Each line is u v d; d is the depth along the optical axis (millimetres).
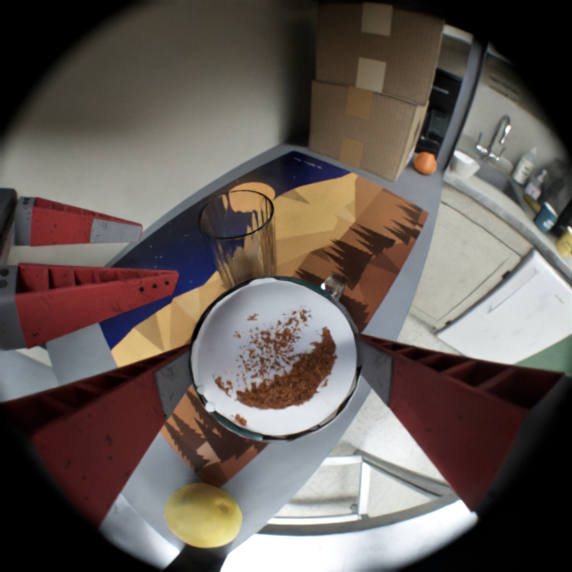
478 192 502
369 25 171
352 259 272
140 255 287
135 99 191
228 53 240
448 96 384
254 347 83
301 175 388
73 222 100
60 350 198
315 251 281
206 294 248
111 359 200
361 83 269
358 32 191
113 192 248
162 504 114
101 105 158
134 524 153
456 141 368
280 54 311
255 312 91
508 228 500
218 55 231
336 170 401
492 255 601
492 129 589
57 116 118
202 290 251
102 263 286
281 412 72
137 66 158
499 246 553
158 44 153
